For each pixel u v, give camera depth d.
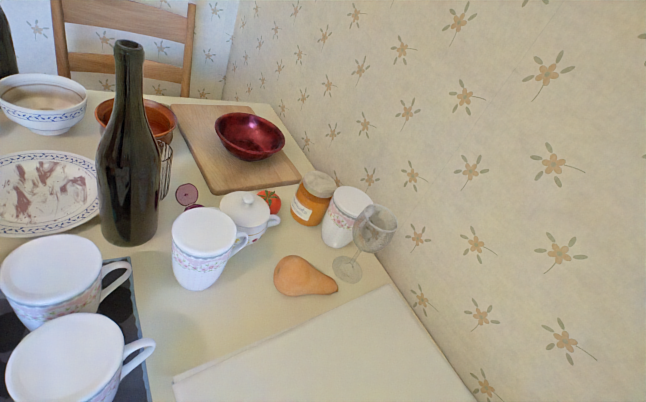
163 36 1.038
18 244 0.449
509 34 0.482
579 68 0.418
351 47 0.760
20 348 0.280
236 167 0.717
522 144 0.482
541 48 0.451
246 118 0.796
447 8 0.558
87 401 0.280
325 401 0.433
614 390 0.418
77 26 1.051
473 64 0.530
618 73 0.388
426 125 0.614
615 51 0.389
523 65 0.471
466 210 0.564
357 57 0.747
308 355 0.471
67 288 0.329
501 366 0.537
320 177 0.664
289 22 0.967
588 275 0.430
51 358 0.284
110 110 0.633
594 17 0.402
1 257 0.429
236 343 0.463
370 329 0.542
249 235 0.550
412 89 0.632
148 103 0.679
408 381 0.499
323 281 0.552
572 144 0.432
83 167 0.565
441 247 0.611
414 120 0.635
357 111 0.763
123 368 0.363
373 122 0.725
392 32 0.659
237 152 0.699
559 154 0.445
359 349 0.508
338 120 0.822
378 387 0.474
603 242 0.415
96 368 0.291
